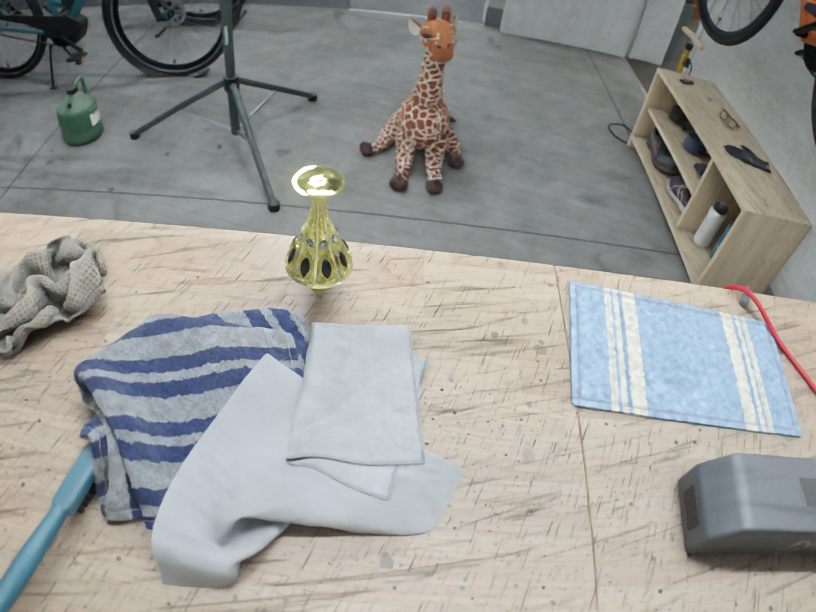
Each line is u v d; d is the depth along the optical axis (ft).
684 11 10.933
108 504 1.403
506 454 1.734
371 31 10.601
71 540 1.374
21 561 1.183
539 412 1.847
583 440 1.791
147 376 1.632
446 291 2.159
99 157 7.176
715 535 1.428
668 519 1.618
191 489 1.504
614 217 7.390
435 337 2.010
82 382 1.519
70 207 6.458
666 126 7.753
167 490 1.469
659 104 8.048
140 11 10.847
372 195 7.102
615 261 6.799
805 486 1.461
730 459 1.533
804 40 4.378
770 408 1.924
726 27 7.219
